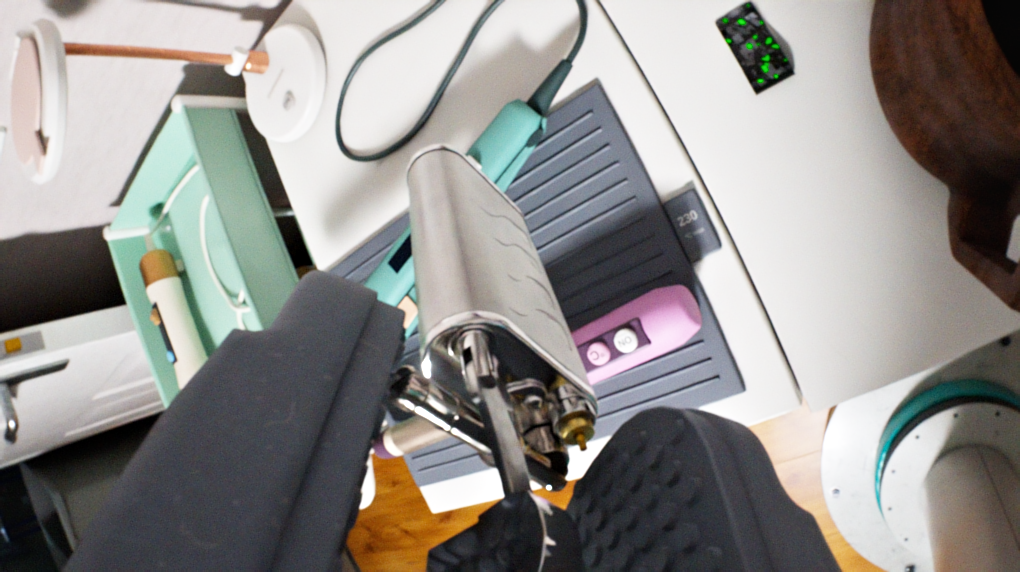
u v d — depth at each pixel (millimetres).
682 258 326
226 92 574
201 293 612
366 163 447
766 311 322
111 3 364
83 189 579
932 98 153
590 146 343
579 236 358
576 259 363
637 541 56
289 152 496
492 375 64
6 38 321
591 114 337
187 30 448
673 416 61
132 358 776
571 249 363
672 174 323
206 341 626
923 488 766
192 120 479
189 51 402
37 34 248
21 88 262
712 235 314
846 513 941
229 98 520
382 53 418
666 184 327
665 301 300
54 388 682
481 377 64
